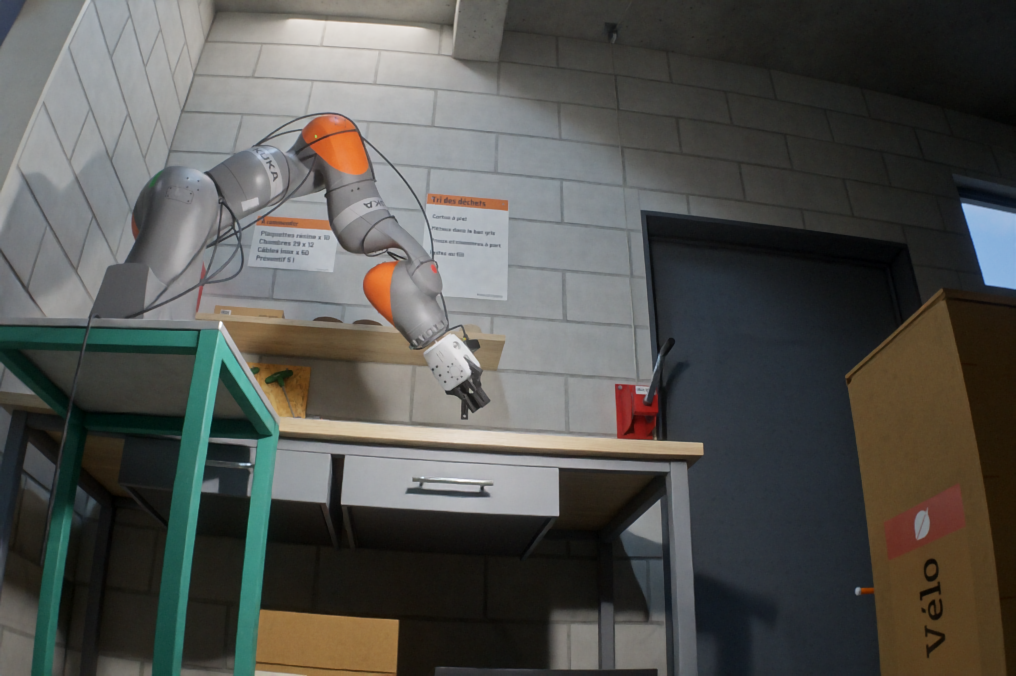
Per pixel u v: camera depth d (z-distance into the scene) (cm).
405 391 259.2
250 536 147.6
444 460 173.3
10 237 169.4
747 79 347.5
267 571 227.7
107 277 135.8
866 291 323.3
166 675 99.5
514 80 325.8
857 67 348.0
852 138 341.6
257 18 324.5
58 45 182.9
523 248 289.4
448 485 170.4
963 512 95.7
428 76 320.6
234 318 238.0
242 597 142.3
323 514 179.1
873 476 119.9
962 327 102.7
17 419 161.6
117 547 223.0
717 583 260.2
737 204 313.1
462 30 312.0
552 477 174.4
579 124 319.7
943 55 334.4
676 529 172.8
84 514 225.8
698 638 251.0
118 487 214.9
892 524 112.7
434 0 324.2
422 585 232.6
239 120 298.9
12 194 167.8
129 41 230.1
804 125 340.0
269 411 153.9
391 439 170.5
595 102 326.6
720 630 253.1
